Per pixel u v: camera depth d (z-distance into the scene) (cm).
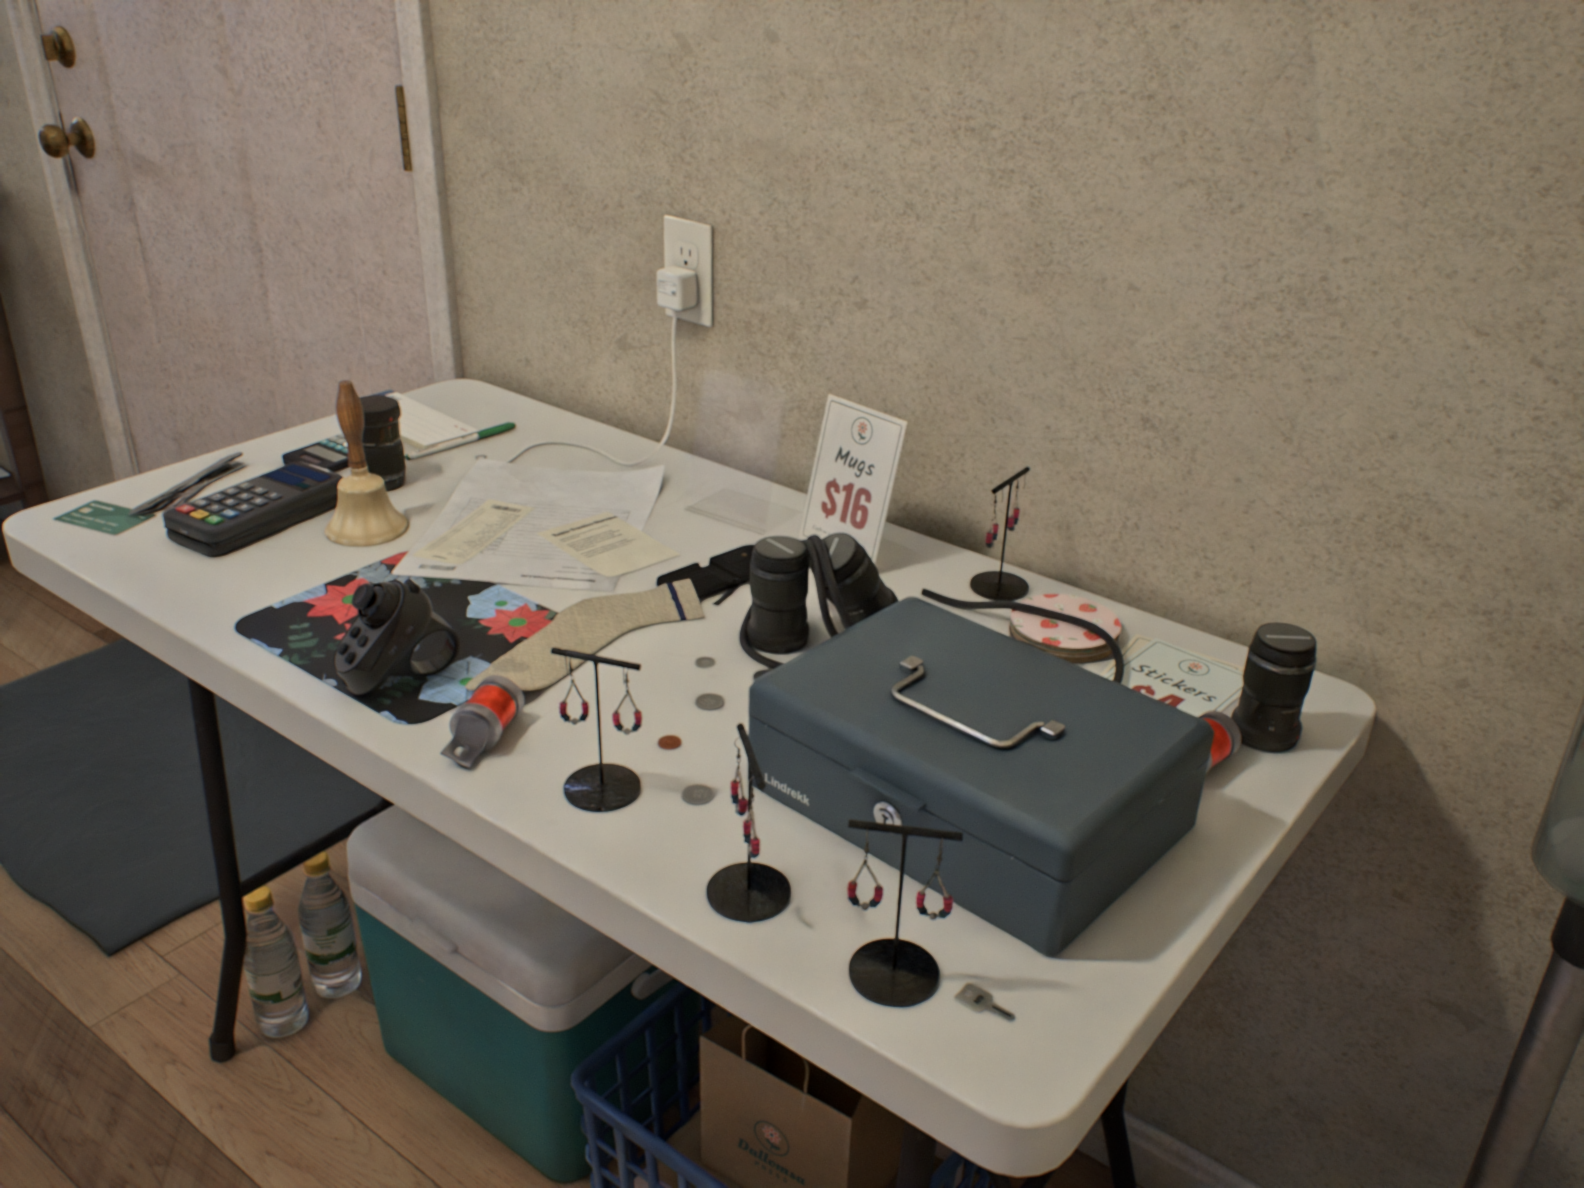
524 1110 155.1
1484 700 115.7
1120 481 129.3
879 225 135.3
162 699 241.3
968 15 121.4
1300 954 136.5
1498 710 115.2
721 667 118.7
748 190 143.7
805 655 102.9
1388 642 119.0
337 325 199.6
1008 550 140.2
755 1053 148.6
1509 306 103.4
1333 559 119.2
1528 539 108.7
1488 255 103.0
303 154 189.4
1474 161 101.2
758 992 86.4
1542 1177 129.0
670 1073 152.9
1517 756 115.7
